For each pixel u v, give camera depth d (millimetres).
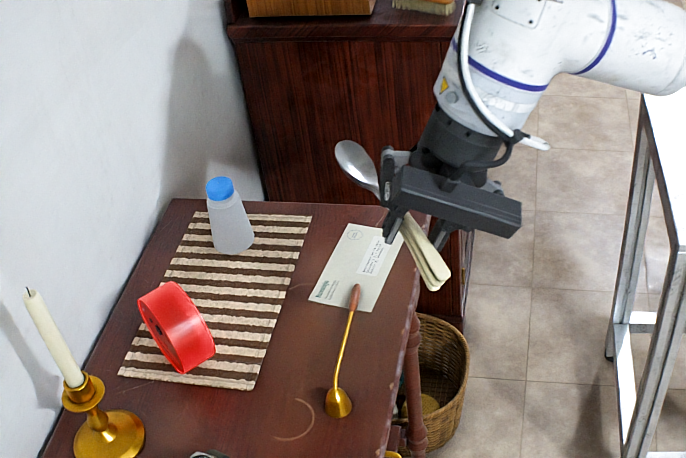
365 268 1145
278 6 1471
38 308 810
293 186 1754
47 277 1007
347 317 1085
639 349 1890
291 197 1777
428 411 1755
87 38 1061
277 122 1644
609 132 2524
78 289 1083
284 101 1605
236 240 1185
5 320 922
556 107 2657
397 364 1016
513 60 699
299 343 1062
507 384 1875
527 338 1966
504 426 1791
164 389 1033
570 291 2058
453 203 747
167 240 1248
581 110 2629
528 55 695
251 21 1500
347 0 1434
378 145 1631
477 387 1881
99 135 1114
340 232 1209
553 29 681
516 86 714
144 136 1248
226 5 1474
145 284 1182
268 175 1747
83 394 897
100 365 1077
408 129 1588
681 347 1873
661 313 1230
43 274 998
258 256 1190
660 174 1262
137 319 1132
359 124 1605
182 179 1396
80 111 1060
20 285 950
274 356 1051
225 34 1543
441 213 760
